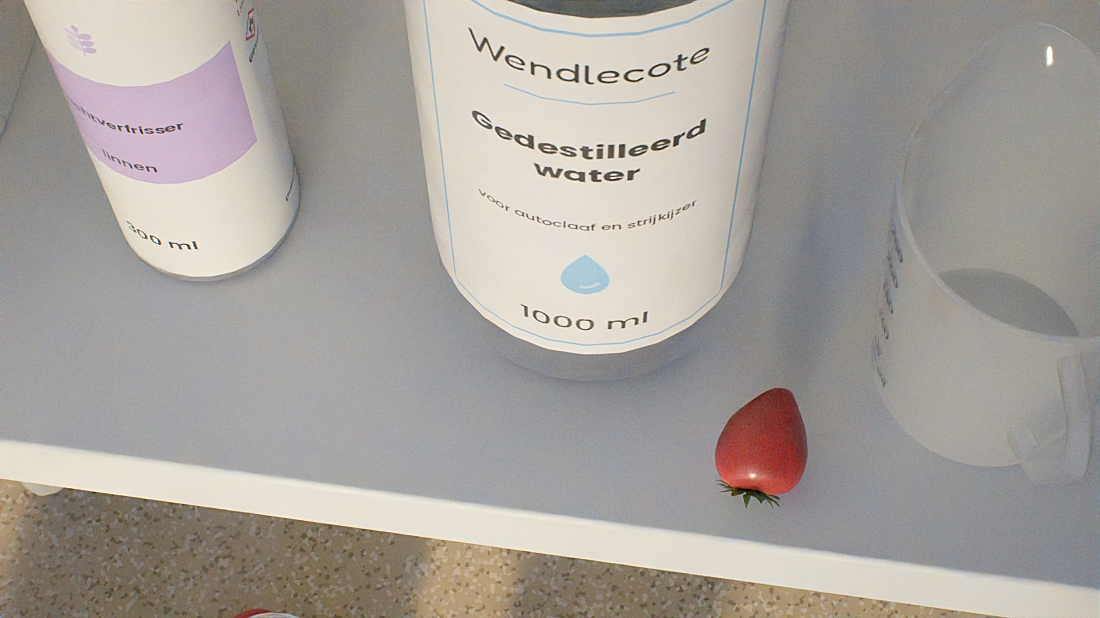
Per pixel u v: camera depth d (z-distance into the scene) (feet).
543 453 1.739
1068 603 1.708
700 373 1.772
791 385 1.766
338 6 1.950
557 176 1.423
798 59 1.918
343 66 1.919
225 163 1.649
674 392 1.764
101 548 3.220
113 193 1.710
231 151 1.642
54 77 1.916
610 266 1.544
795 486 1.723
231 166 1.659
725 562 1.744
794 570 1.736
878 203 1.847
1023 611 1.744
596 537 1.735
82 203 1.854
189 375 1.775
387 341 1.788
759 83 1.418
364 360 1.780
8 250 1.833
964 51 1.920
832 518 1.710
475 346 1.785
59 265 1.826
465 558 3.207
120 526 3.237
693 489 1.723
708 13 1.265
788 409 1.672
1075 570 1.687
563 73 1.300
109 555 3.215
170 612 3.171
